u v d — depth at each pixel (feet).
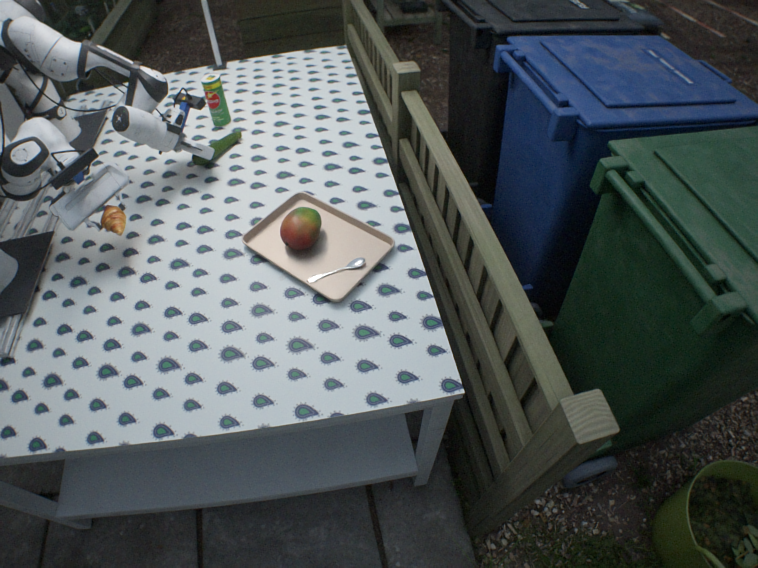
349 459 4.402
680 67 4.143
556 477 2.609
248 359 3.059
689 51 12.177
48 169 3.153
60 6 11.514
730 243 2.610
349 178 4.237
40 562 4.373
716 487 4.045
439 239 4.030
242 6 10.394
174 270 3.601
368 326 3.194
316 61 5.919
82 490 4.187
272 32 11.092
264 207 4.031
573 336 4.694
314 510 4.762
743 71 11.362
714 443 4.913
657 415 3.553
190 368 3.024
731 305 2.326
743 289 2.372
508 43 4.950
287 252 3.667
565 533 4.407
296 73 5.710
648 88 3.825
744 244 2.559
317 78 5.582
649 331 3.355
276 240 3.758
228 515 4.727
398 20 11.446
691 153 3.161
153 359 3.075
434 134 3.966
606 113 3.604
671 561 3.932
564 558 4.285
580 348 4.581
